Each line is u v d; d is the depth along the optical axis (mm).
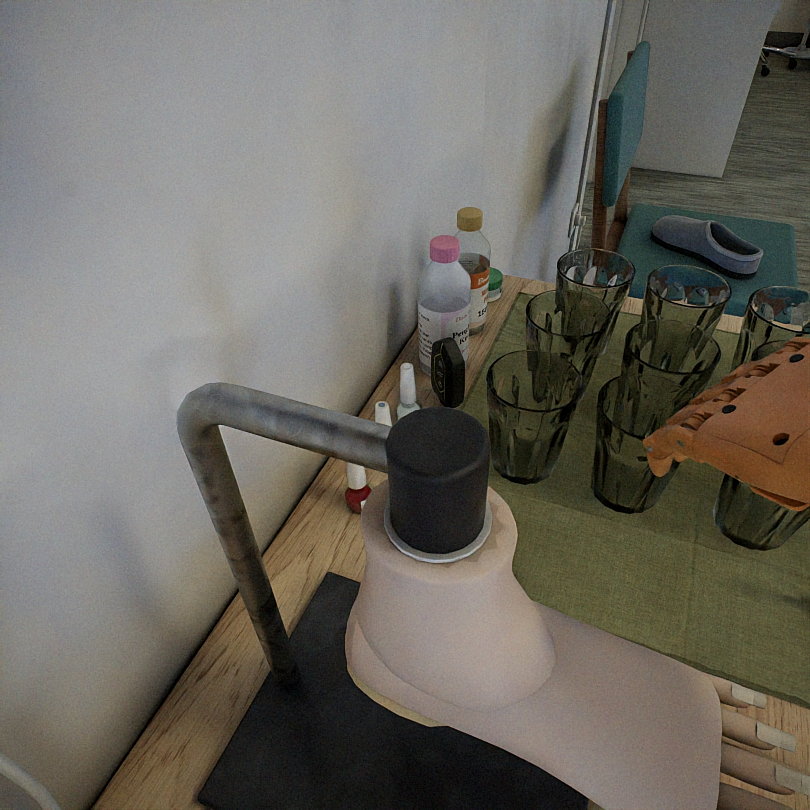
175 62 328
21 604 320
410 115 623
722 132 2738
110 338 332
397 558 241
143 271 342
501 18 817
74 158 286
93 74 285
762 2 2408
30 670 336
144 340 356
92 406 332
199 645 492
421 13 590
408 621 263
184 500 428
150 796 408
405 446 220
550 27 1080
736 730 318
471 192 880
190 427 266
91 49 281
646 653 322
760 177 2844
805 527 545
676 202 2686
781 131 3249
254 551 340
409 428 227
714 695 320
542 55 1075
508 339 758
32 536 316
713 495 574
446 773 402
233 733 435
